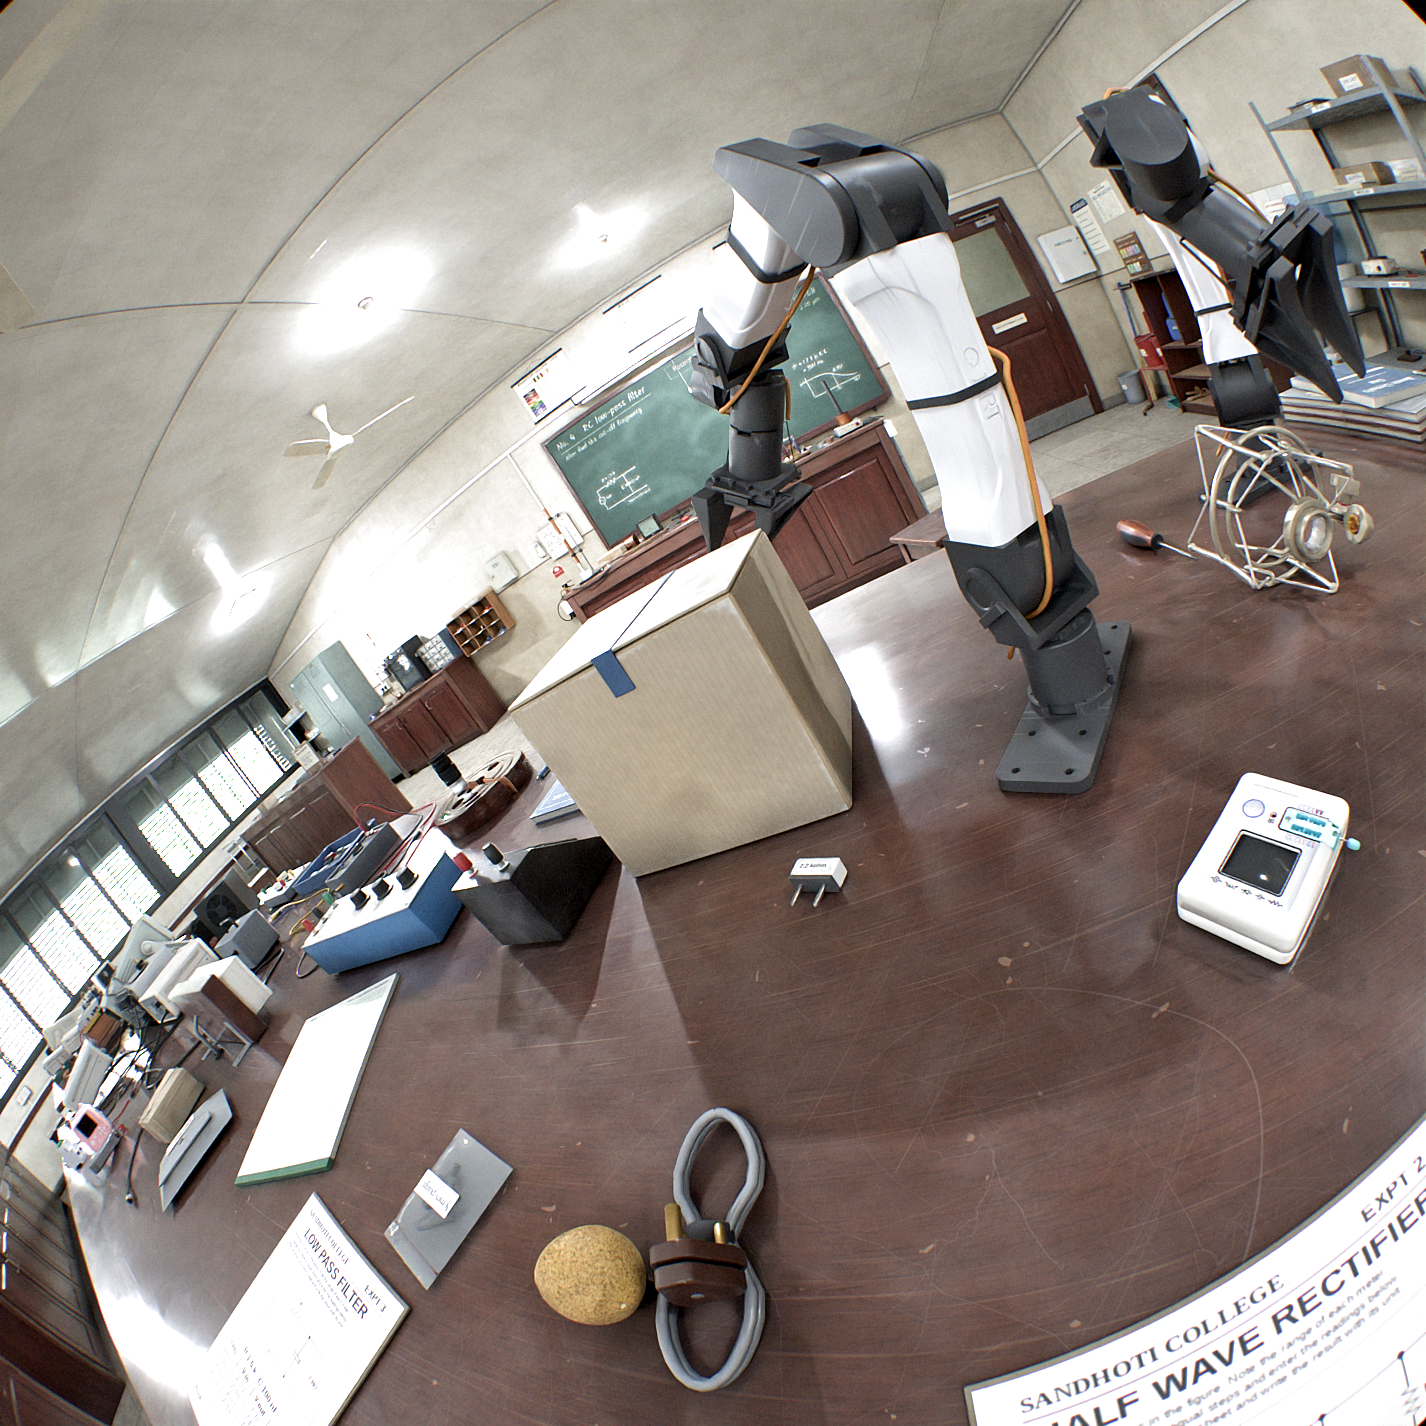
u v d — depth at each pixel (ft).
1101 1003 0.738
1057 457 12.725
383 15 2.324
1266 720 0.898
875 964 1.078
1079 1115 0.618
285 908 4.244
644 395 16.475
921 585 2.527
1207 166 0.606
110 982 4.407
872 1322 0.512
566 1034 1.357
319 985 2.446
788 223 0.917
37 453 3.988
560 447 17.628
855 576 12.103
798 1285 0.609
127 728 14.489
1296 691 0.883
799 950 1.220
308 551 19.225
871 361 14.917
